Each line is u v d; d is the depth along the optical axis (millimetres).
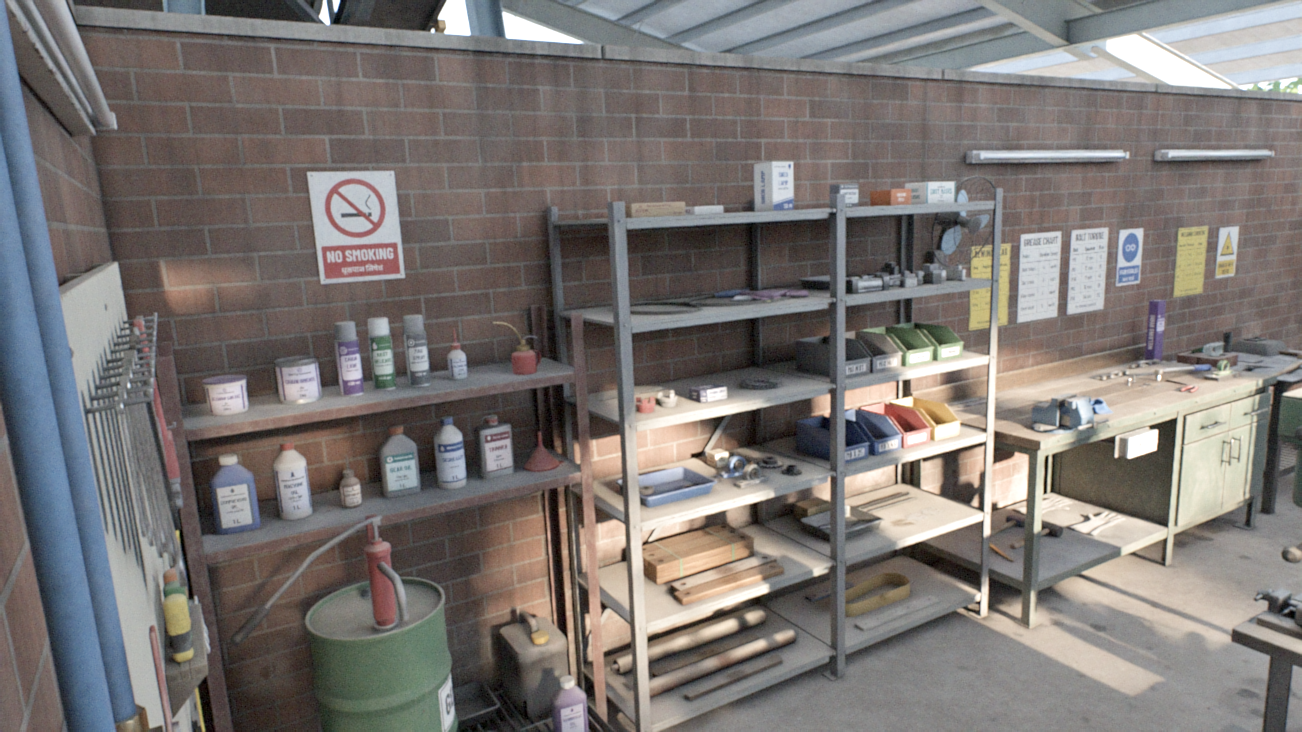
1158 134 4747
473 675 3022
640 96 3025
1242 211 5356
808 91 3416
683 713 2892
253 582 2585
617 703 2964
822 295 3092
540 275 2927
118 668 592
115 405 780
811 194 3505
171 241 2339
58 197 1240
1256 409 4329
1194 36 13570
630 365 2569
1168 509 4106
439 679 2335
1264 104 5298
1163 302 4764
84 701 465
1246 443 4328
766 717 3042
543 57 2816
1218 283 5336
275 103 2422
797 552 3270
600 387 3118
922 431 3400
